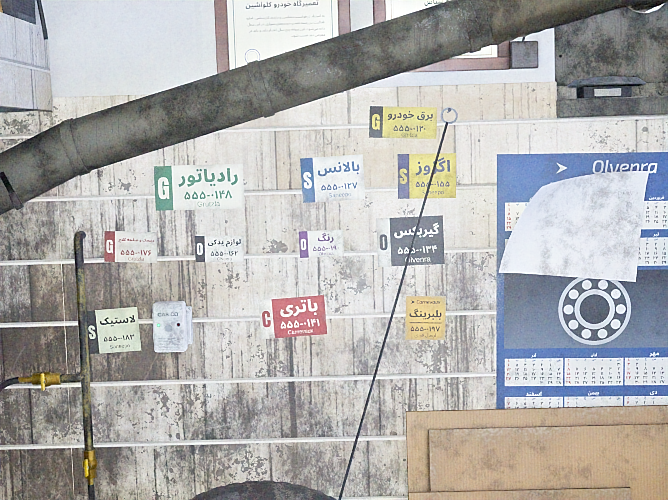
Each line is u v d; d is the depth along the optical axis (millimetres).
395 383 2523
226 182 2485
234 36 2466
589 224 2473
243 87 2292
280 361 2524
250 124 2472
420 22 2291
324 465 2545
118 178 2490
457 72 2471
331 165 2476
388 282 2500
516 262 2479
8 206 2323
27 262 2513
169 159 2483
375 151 2472
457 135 2465
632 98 2419
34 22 2386
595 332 2501
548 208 2428
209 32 2473
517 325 2503
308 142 2473
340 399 2529
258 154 2478
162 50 2479
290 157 2477
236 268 2504
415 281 2499
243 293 2510
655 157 2459
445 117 2461
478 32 2290
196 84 2313
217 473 2553
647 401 2514
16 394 2544
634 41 2657
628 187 2458
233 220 2494
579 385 2514
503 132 2462
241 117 2319
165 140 2320
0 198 2298
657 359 2504
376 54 2289
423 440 2520
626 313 2495
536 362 2510
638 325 2497
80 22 2477
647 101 2419
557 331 2502
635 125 2454
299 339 2518
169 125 2300
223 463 2550
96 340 2527
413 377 2521
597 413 2509
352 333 2514
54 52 2485
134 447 2551
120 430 2547
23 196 2318
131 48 2481
